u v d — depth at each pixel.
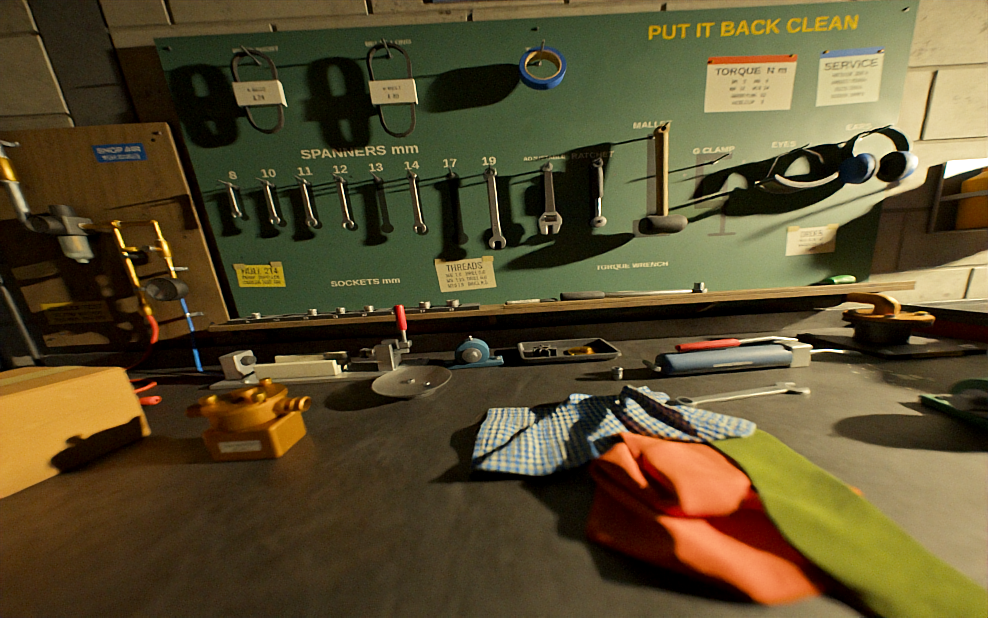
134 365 0.809
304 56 0.683
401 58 0.688
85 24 0.679
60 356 0.811
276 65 0.686
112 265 0.779
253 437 0.379
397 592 0.220
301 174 0.739
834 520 0.243
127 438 0.446
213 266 0.790
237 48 0.677
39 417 0.371
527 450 0.355
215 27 0.684
